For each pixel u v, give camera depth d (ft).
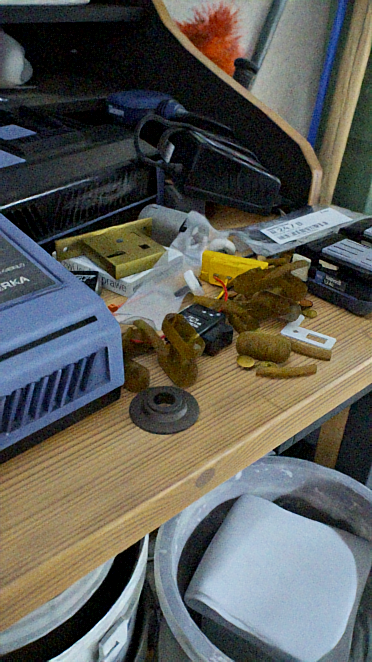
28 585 0.820
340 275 1.501
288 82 4.521
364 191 4.763
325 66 4.360
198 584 1.882
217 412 1.139
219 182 1.908
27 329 0.963
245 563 1.982
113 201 1.850
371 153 4.578
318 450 2.776
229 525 2.135
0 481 0.967
